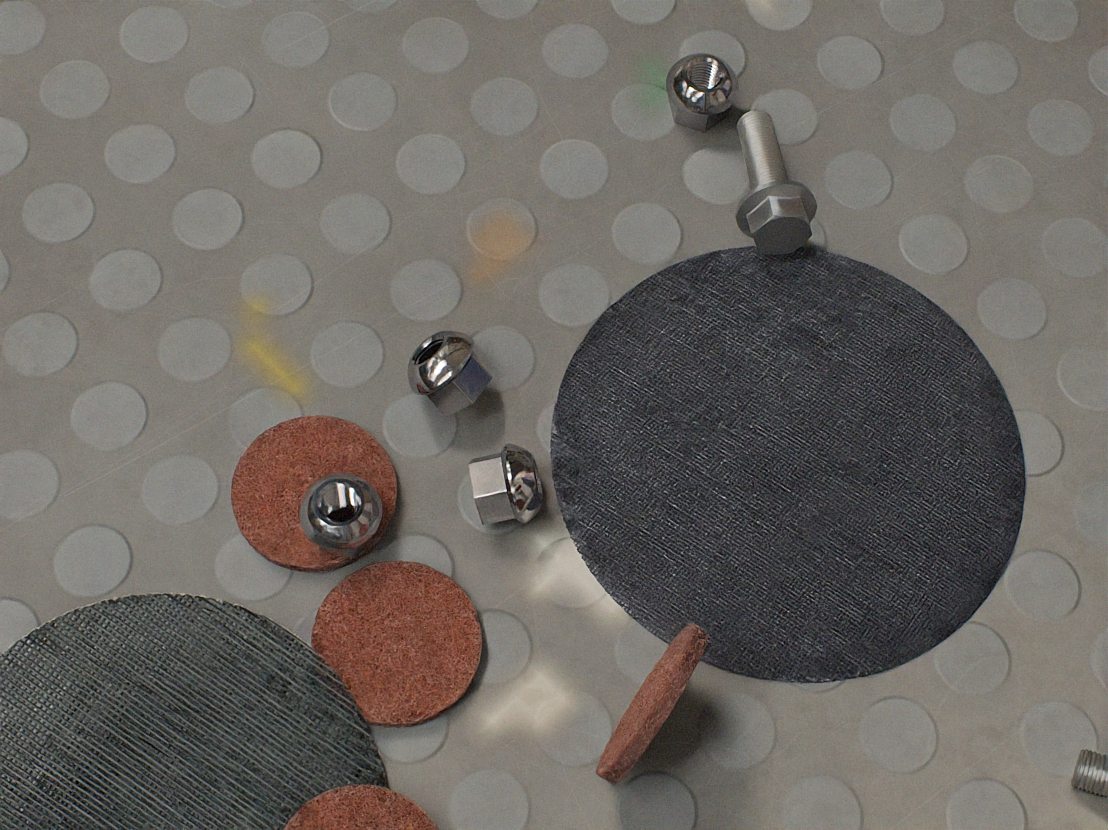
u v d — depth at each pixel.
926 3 0.662
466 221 0.613
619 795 0.536
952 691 0.555
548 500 0.573
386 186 0.617
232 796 0.514
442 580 0.555
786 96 0.642
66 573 0.554
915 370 0.599
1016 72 0.652
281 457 0.568
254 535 0.557
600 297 0.604
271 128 0.624
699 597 0.562
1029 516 0.580
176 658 0.524
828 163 0.631
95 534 0.559
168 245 0.603
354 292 0.599
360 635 0.546
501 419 0.584
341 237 0.608
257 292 0.597
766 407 0.590
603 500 0.573
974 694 0.555
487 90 0.635
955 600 0.566
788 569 0.568
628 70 0.642
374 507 0.545
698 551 0.568
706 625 0.558
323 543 0.542
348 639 0.545
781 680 0.553
